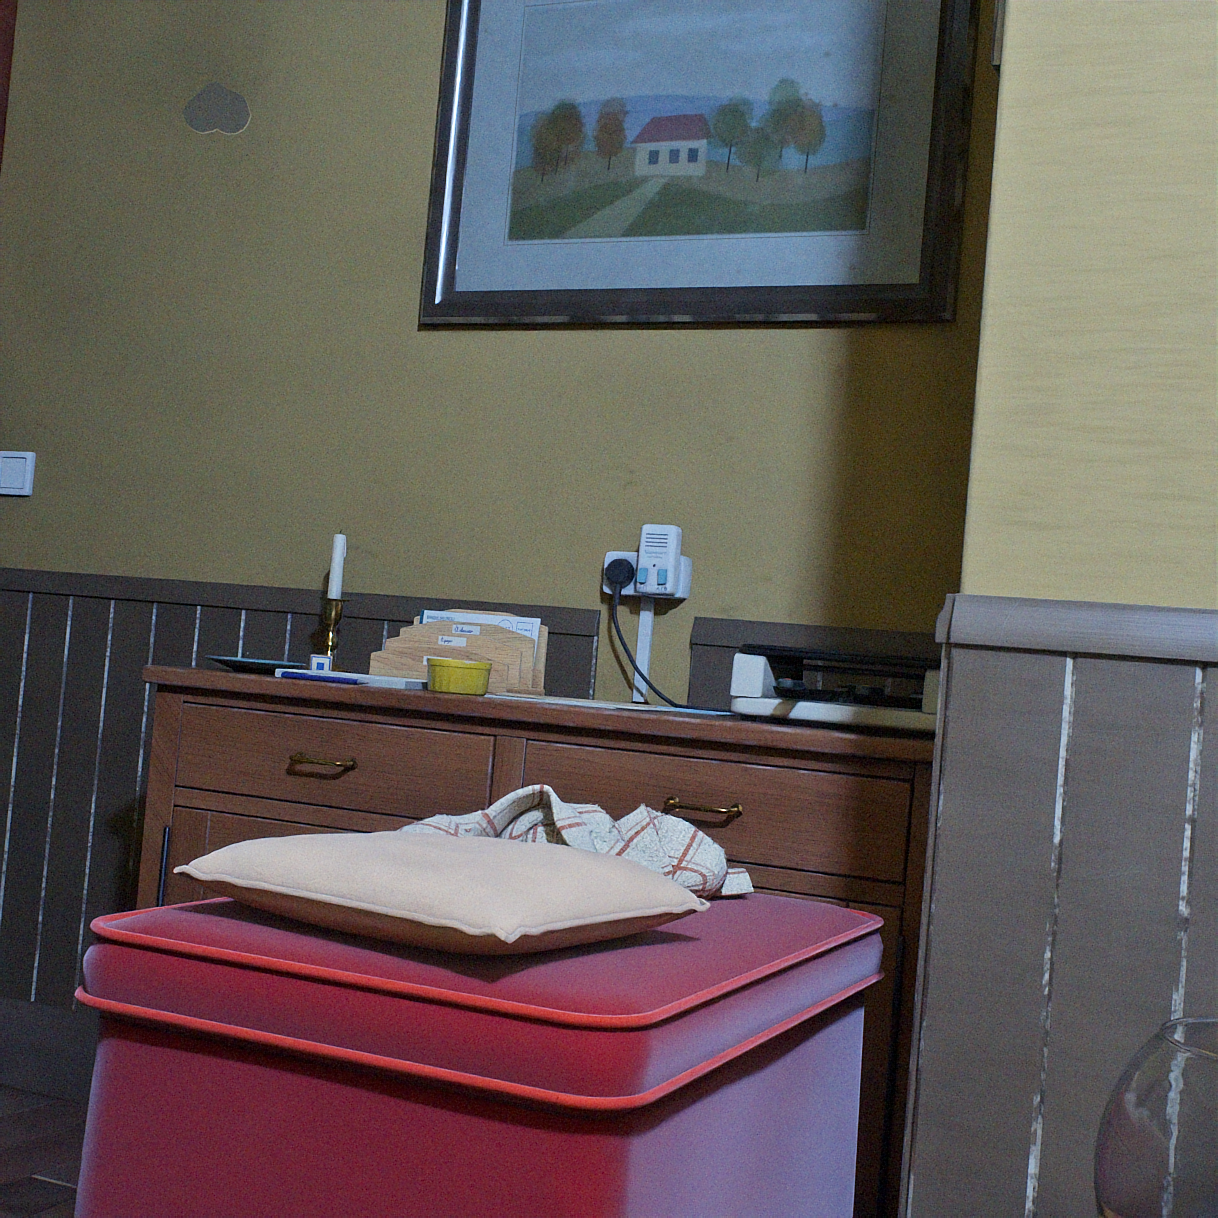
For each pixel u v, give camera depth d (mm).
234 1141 1135
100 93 3112
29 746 3064
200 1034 1156
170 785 2412
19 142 3187
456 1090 1081
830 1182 1483
